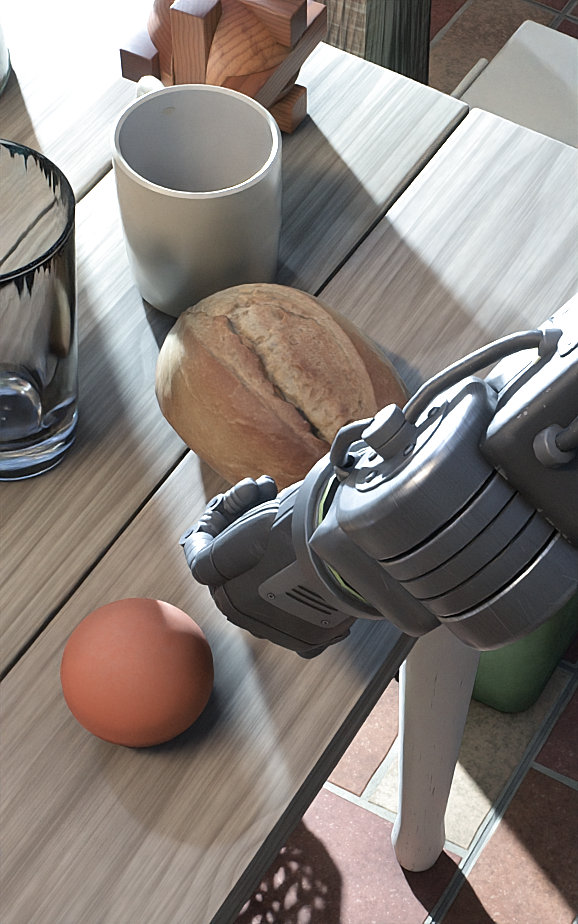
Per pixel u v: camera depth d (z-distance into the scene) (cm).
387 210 99.3
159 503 85.3
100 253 94.2
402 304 94.8
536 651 158.5
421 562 56.0
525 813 163.4
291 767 78.0
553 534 56.6
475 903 157.6
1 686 78.6
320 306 83.5
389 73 105.4
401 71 155.0
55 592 81.7
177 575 83.1
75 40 103.7
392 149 101.7
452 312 94.9
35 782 76.1
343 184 99.5
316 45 100.4
